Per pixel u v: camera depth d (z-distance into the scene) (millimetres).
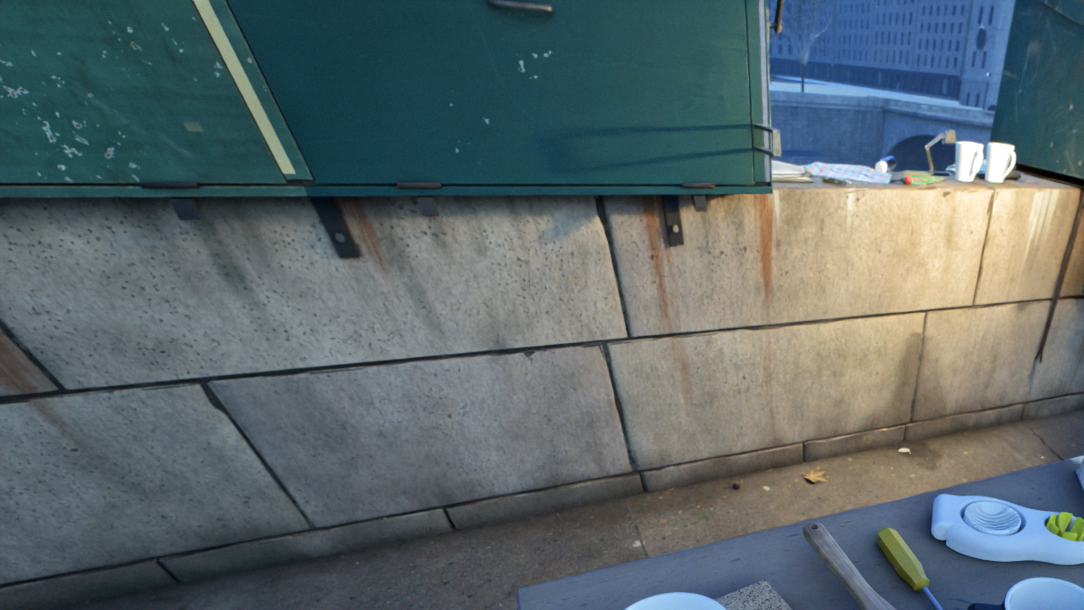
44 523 1357
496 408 1632
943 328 2132
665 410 1858
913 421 2369
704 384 1860
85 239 1115
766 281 1739
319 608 1520
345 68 1056
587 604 545
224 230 1188
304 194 1133
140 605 1487
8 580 1395
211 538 1526
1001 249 2027
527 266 1453
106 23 920
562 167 1280
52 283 1132
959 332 2176
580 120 1243
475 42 1105
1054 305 2193
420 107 1128
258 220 1200
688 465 2012
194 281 1215
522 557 1720
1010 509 662
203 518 1490
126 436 1324
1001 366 2380
